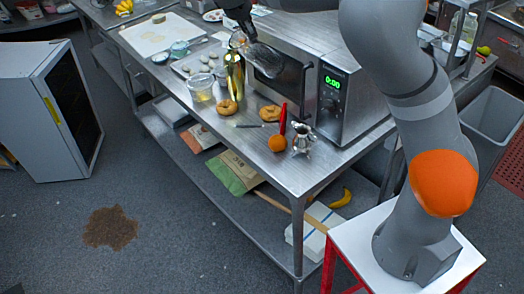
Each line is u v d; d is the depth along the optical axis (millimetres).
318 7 657
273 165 1188
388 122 1398
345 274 1912
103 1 2242
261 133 1292
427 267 987
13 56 1690
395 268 1033
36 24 3346
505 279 1936
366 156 2054
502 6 3112
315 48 1136
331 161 1224
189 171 1976
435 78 652
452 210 780
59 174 2060
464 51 1673
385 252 1045
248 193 1910
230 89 1372
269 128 1315
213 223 2055
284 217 1825
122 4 2111
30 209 1924
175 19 1949
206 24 1925
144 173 2263
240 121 1330
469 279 1167
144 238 1916
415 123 713
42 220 1879
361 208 1908
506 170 2587
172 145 2109
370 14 536
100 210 2000
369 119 1298
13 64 1629
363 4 538
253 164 1202
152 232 1953
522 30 2730
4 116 1672
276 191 1938
